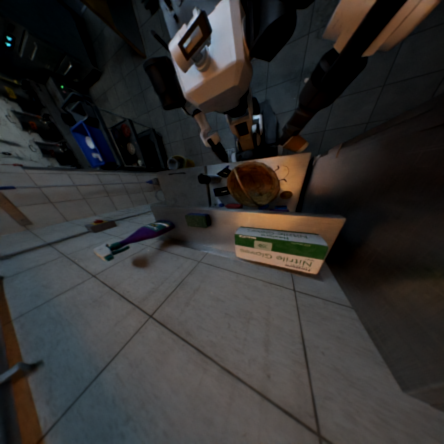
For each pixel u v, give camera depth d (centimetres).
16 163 197.3
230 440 12.9
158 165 200.7
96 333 23.1
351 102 100.2
